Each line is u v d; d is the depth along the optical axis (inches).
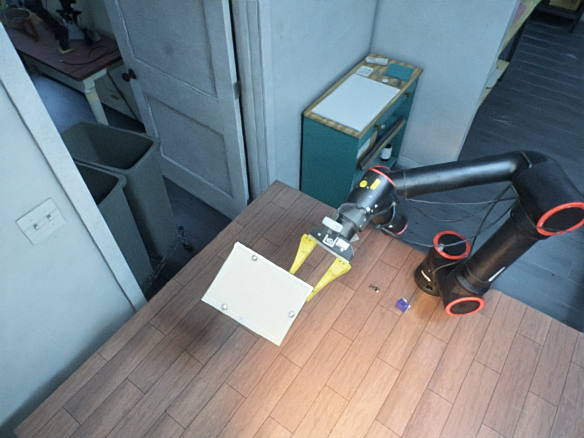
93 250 58.55
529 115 140.59
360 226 38.64
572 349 53.40
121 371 52.12
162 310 57.58
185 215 112.80
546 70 159.08
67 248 54.54
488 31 87.80
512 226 42.27
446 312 51.67
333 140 90.23
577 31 179.66
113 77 128.95
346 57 97.60
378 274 61.07
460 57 94.70
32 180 46.14
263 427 47.80
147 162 78.23
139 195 79.73
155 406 49.38
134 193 78.88
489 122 138.21
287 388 50.62
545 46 171.17
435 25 93.46
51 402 49.72
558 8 176.55
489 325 55.70
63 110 144.70
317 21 80.10
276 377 51.50
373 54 105.31
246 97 78.51
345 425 47.86
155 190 83.81
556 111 141.98
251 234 66.10
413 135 115.80
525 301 95.03
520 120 138.82
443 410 48.80
